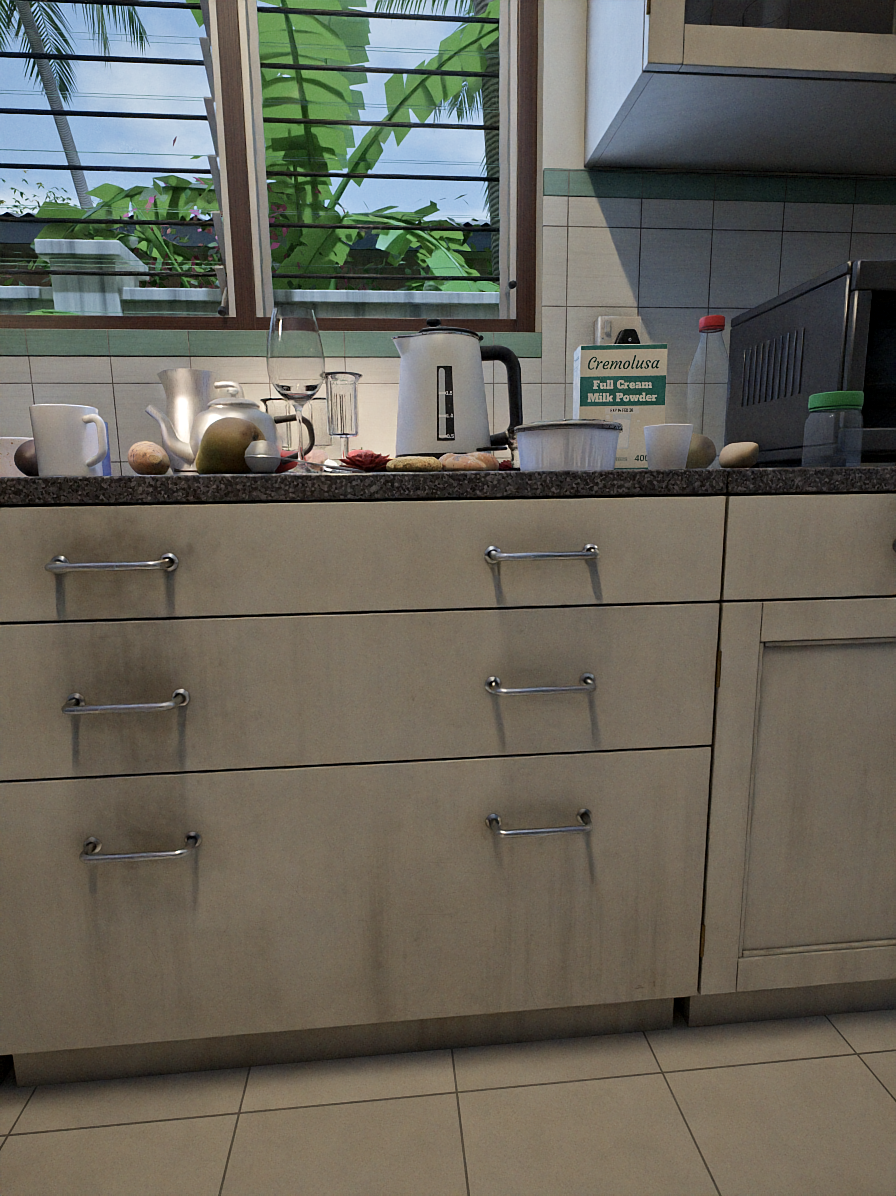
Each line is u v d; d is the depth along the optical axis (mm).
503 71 1312
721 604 858
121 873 841
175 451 961
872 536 857
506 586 824
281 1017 897
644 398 1016
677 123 1132
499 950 910
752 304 1353
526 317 1373
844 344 936
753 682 877
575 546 823
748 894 941
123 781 821
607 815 890
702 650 862
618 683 859
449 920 895
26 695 792
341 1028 964
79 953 854
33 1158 834
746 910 945
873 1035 1001
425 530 802
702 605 852
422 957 901
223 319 1320
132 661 797
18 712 794
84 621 790
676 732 879
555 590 830
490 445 1041
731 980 953
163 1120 882
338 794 850
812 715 902
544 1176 803
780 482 833
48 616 779
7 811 814
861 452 966
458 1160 824
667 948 934
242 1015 891
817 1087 916
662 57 971
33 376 1252
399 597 813
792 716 899
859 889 957
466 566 815
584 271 1312
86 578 775
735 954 946
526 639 838
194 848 844
